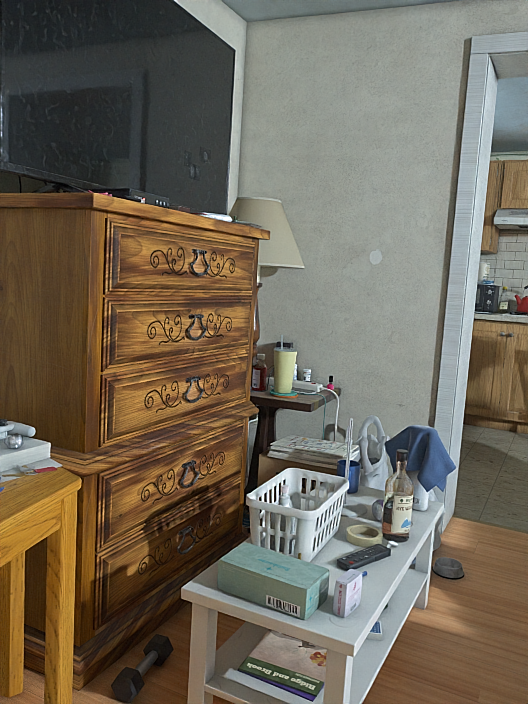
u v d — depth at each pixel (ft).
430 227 8.597
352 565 5.051
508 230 17.035
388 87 8.649
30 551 5.399
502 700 5.370
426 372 8.791
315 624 4.249
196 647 4.698
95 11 5.356
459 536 8.876
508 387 15.433
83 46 5.267
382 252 8.881
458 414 9.083
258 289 8.845
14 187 5.890
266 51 9.282
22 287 5.189
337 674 4.181
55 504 4.085
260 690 4.666
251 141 9.499
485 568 7.904
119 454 5.327
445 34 8.306
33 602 5.433
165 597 6.234
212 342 6.498
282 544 5.236
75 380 5.004
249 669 4.851
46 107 4.959
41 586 5.372
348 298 9.131
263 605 4.444
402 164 8.668
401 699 5.302
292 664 4.950
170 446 6.122
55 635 4.277
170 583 6.390
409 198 8.672
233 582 4.567
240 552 4.758
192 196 7.115
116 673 5.410
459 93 8.303
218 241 6.436
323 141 9.069
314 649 5.170
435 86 8.411
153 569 5.969
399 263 8.803
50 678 4.324
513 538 8.925
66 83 5.131
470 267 8.594
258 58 9.340
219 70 7.378
